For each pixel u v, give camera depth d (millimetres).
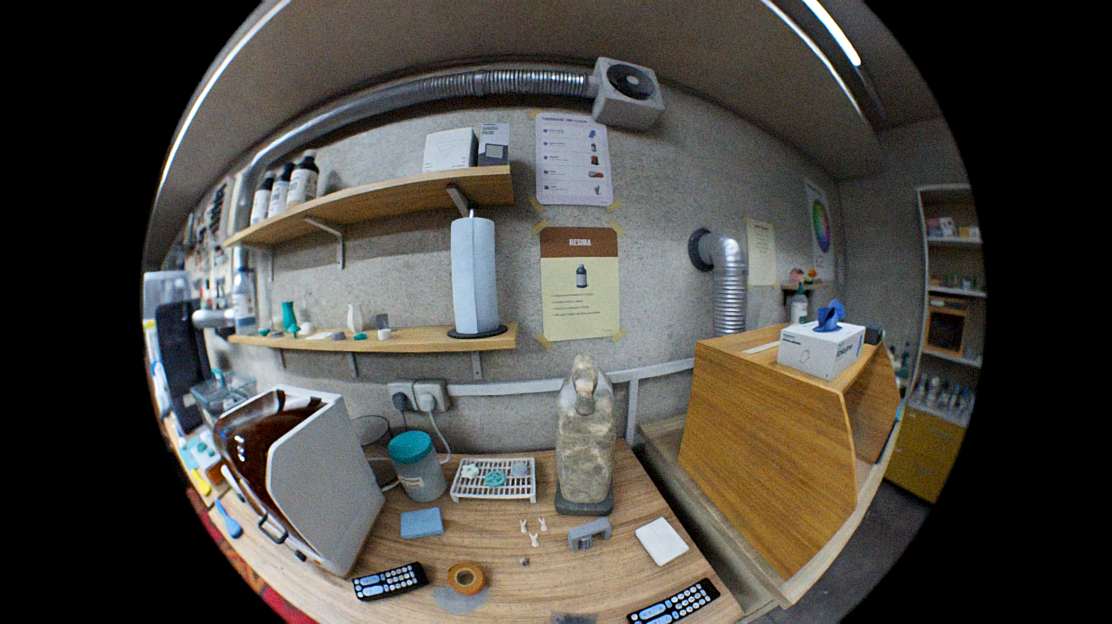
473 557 243
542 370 595
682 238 631
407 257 512
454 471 474
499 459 506
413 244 512
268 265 402
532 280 571
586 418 367
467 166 384
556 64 518
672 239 626
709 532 289
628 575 210
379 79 412
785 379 223
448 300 540
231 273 326
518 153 535
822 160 719
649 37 394
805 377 198
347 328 483
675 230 625
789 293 756
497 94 504
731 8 193
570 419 371
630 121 540
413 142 480
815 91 321
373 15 171
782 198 714
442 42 368
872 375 219
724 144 638
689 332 662
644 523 320
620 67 454
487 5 275
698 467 381
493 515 353
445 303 539
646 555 245
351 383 503
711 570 173
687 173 619
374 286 501
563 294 583
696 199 631
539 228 559
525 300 572
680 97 595
